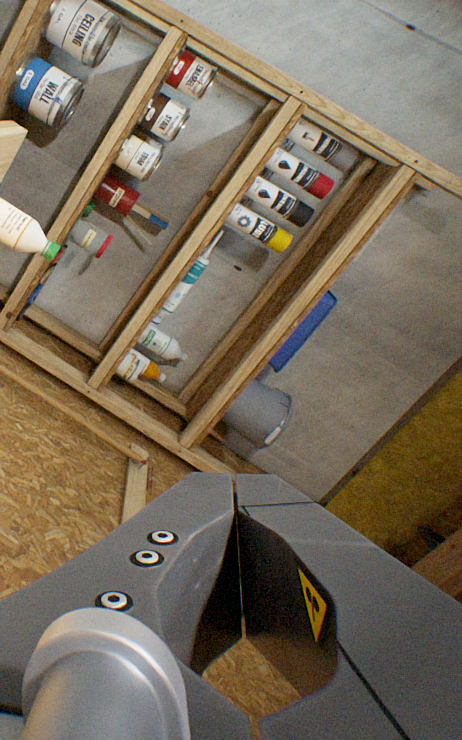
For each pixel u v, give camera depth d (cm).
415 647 7.0
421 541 220.4
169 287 178.0
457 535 165.5
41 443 166.4
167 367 223.0
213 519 10.6
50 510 145.1
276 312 189.7
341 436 214.3
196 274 178.6
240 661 134.1
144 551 9.5
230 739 5.8
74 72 202.2
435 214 187.6
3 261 227.3
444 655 6.9
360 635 7.1
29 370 197.8
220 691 124.1
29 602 8.3
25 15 167.0
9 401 176.0
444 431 209.2
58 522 142.9
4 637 7.5
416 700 6.3
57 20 172.6
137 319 183.4
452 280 191.6
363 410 209.9
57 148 210.5
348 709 6.1
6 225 90.5
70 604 8.2
